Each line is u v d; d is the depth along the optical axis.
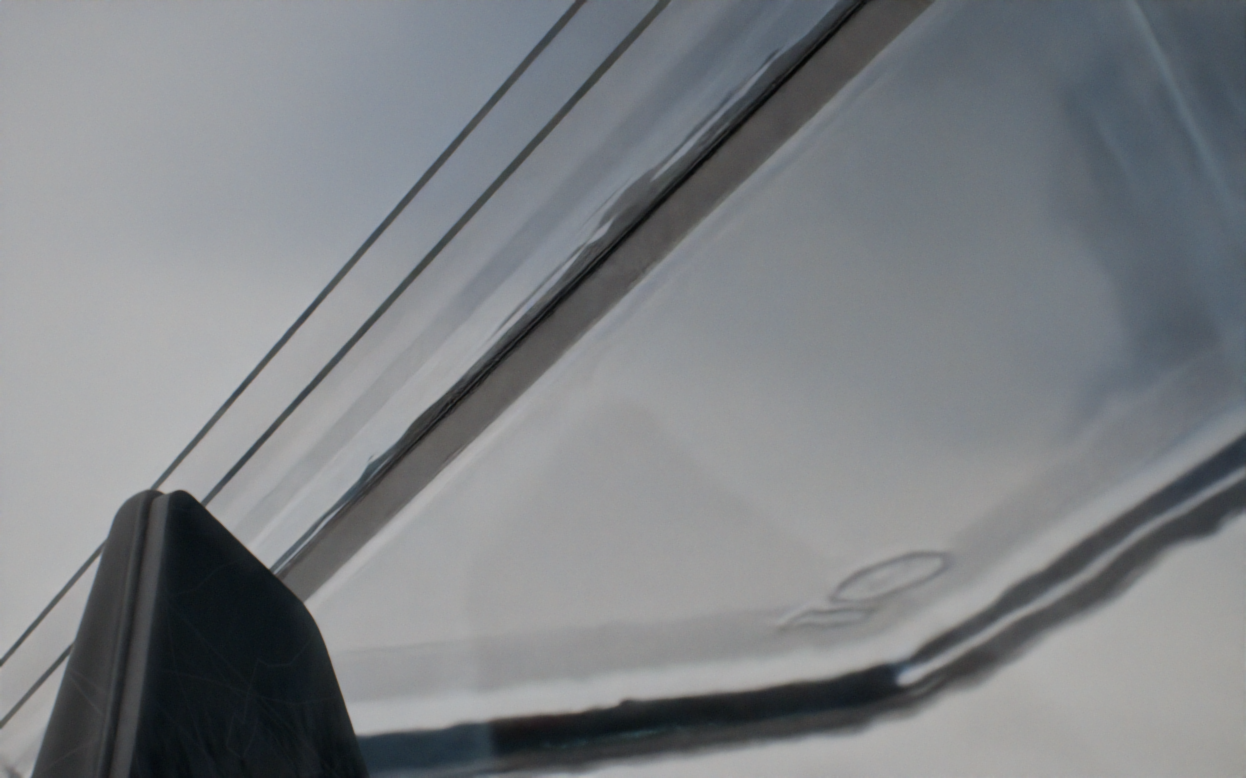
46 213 0.174
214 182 0.172
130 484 0.205
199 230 0.177
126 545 0.102
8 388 0.192
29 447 0.199
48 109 0.165
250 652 0.105
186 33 0.160
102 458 0.201
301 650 0.110
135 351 0.189
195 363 0.190
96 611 0.100
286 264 0.180
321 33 0.160
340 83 0.164
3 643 0.226
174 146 0.169
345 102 0.166
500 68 0.164
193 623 0.102
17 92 0.164
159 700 0.098
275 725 0.105
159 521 0.103
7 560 0.214
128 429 0.198
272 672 0.107
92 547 0.213
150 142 0.168
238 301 0.184
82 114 0.166
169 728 0.098
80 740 0.096
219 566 0.105
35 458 0.201
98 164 0.170
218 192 0.173
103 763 0.095
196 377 0.192
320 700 0.110
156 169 0.171
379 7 0.158
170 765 0.097
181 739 0.098
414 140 0.169
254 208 0.175
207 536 0.105
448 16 0.159
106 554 0.102
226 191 0.173
